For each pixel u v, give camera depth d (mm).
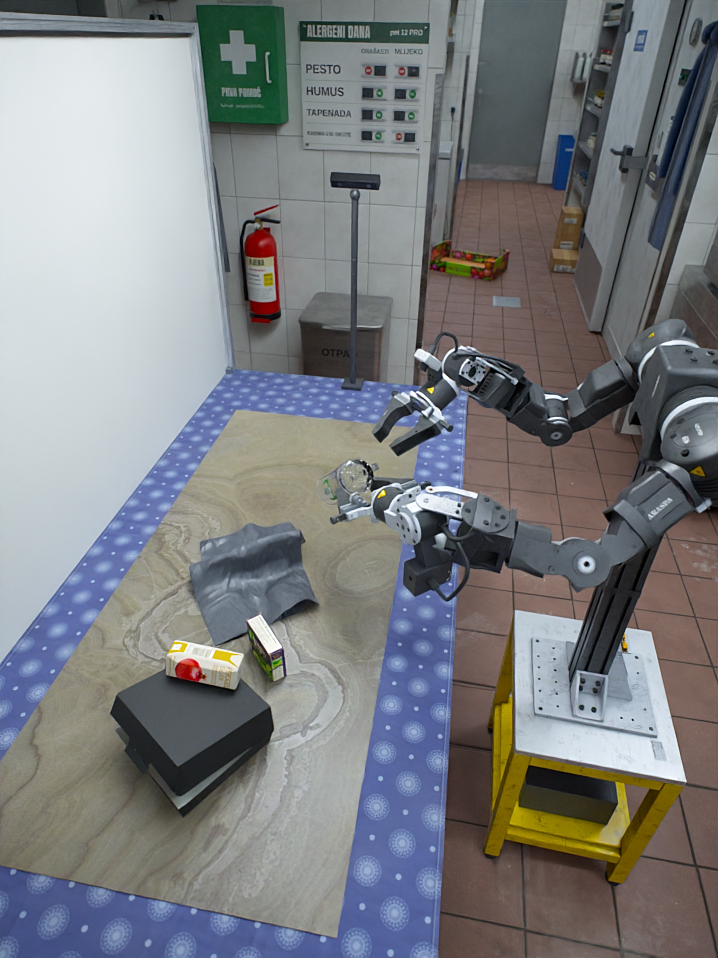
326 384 1863
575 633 1431
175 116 1412
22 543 1047
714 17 2699
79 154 1083
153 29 1240
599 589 1162
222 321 1832
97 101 1117
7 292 947
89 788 855
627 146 3504
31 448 1043
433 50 2309
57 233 1048
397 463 1520
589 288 4244
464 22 4991
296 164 2624
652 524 771
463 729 1739
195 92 1494
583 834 1371
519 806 1415
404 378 3109
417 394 1072
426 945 715
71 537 1188
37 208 992
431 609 1137
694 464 756
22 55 922
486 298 4626
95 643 1059
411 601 1153
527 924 1357
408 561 867
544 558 781
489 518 799
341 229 2745
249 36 2272
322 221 2740
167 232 1436
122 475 1355
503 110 7979
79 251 1114
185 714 838
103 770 877
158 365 1465
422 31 2270
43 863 777
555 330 4137
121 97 1190
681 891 1414
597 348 3908
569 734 1222
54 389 1087
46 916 733
